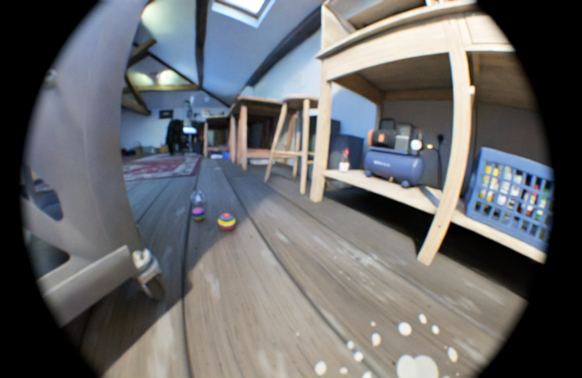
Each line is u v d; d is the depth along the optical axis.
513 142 0.226
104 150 0.105
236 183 1.063
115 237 0.127
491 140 0.342
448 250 0.362
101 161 0.104
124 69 0.094
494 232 0.161
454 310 0.159
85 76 0.052
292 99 0.891
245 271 0.326
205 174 1.298
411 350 0.122
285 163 2.167
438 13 0.127
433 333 0.134
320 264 0.366
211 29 1.494
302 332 0.192
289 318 0.219
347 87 0.711
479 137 0.402
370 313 0.218
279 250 0.414
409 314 0.193
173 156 3.040
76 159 0.072
